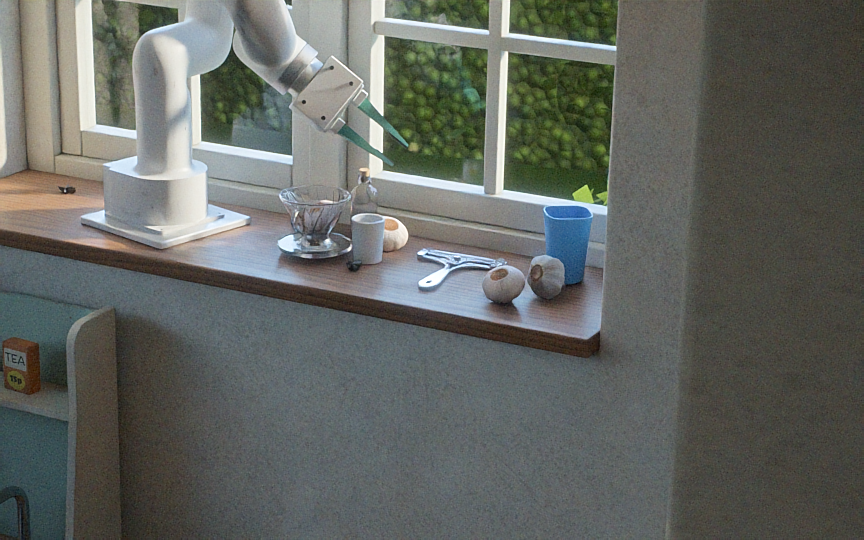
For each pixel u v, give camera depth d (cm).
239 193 310.1
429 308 267.8
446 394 272.9
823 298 102.1
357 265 282.0
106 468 296.6
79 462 290.0
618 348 259.1
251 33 272.6
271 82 280.2
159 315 290.8
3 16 315.4
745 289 103.9
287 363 283.2
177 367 292.2
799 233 101.7
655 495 263.1
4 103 319.2
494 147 291.1
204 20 296.5
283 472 289.2
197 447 294.9
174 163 293.6
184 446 295.9
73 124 322.6
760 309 103.8
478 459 273.7
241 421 289.9
